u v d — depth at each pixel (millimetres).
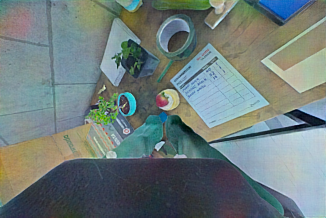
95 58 476
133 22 355
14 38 283
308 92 187
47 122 644
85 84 570
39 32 302
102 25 382
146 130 94
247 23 206
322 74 172
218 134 296
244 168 344
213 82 263
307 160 257
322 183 254
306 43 173
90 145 600
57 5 280
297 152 264
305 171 265
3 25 256
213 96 271
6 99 398
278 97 210
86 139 607
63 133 562
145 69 304
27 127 581
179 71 311
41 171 426
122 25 363
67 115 705
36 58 348
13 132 551
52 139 517
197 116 317
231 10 214
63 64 415
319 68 172
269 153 296
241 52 223
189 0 220
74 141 567
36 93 448
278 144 280
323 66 170
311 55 173
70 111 688
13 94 398
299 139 256
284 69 193
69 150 531
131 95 426
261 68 212
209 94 275
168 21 238
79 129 619
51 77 430
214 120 286
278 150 283
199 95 291
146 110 435
